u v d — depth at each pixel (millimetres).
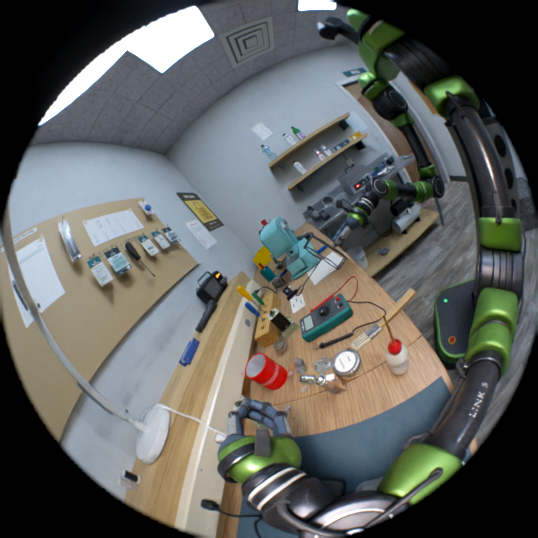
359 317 373
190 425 221
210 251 1154
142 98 438
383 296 356
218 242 1340
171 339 520
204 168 1518
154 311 526
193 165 1498
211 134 1330
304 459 152
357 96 1468
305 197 1618
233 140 1371
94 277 331
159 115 776
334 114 1135
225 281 887
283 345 460
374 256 1520
